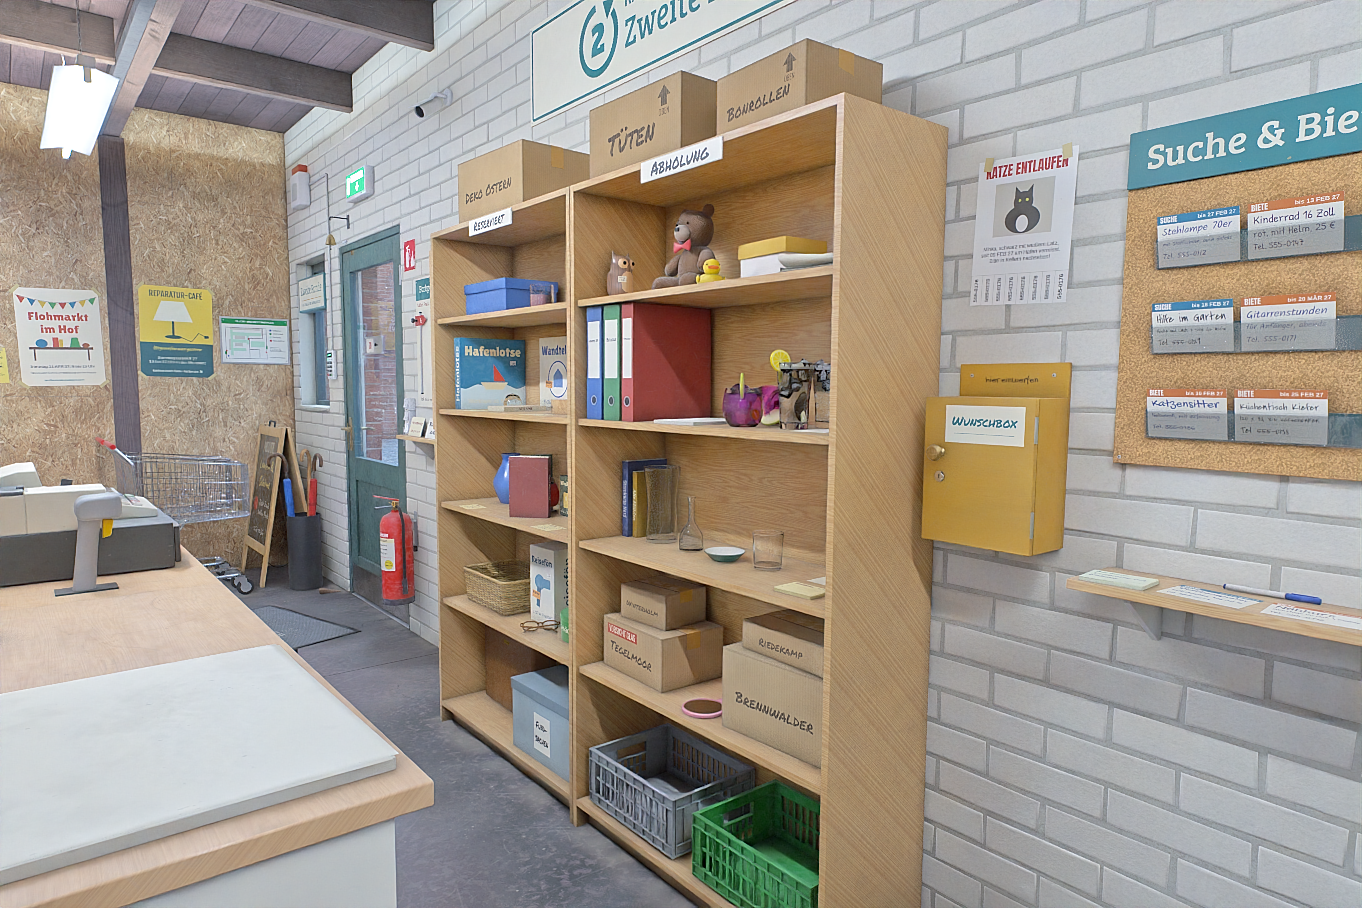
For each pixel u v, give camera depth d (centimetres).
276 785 84.8
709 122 208.8
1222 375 142.5
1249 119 137.1
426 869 230.6
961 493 168.9
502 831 250.2
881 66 186.8
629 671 239.5
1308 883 138.1
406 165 420.3
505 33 333.2
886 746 183.8
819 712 182.4
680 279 219.0
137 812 79.5
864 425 170.5
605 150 227.6
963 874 189.4
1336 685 133.8
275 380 597.7
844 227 162.0
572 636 249.1
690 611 239.1
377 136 448.6
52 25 389.9
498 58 339.1
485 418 331.8
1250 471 140.0
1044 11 164.3
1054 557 168.7
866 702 178.1
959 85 179.5
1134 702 158.0
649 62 261.0
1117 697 160.3
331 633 443.8
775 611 209.2
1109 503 159.5
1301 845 138.6
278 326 595.9
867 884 183.3
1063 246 163.5
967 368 179.9
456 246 318.8
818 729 182.9
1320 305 129.7
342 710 104.1
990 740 182.2
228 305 575.4
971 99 177.6
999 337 175.3
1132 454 154.5
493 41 341.3
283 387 601.4
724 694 204.6
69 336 521.8
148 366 548.9
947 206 183.3
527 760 277.6
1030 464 157.2
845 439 167.1
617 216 245.0
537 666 300.8
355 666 393.9
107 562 180.6
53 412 519.8
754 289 192.7
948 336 184.6
